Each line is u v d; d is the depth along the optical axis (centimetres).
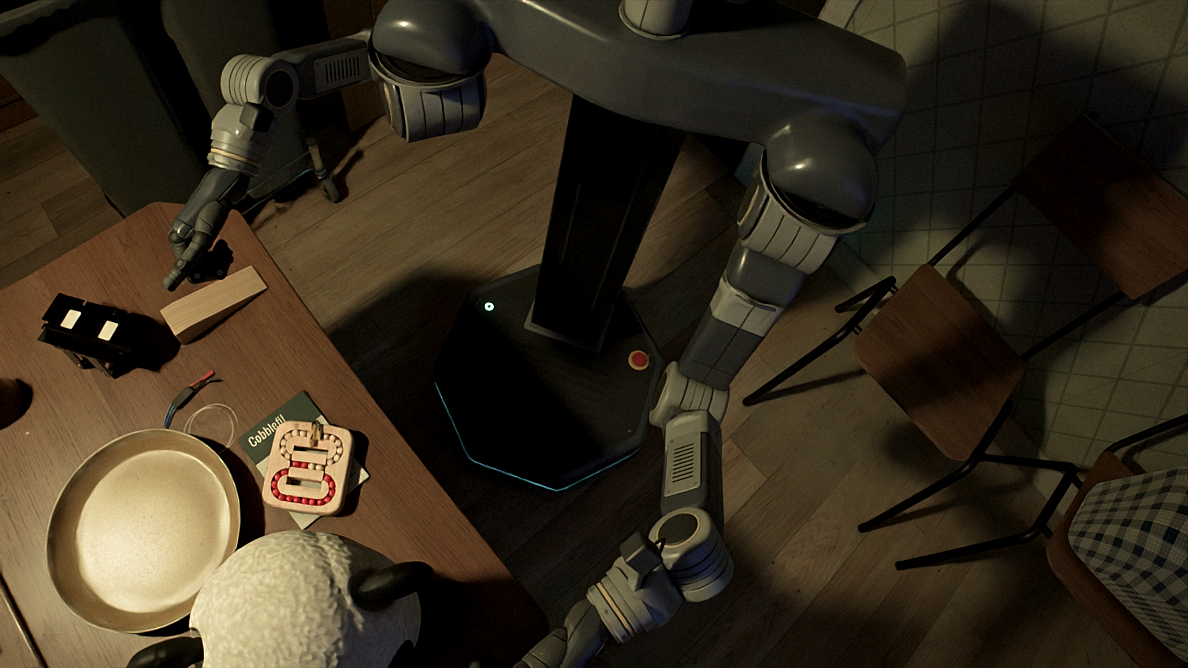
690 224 195.1
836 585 155.0
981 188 141.4
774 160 59.4
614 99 59.5
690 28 57.0
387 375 161.3
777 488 163.8
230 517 72.5
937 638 152.3
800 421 172.8
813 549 158.2
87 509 69.8
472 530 77.3
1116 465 130.3
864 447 172.3
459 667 70.4
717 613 148.4
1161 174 109.1
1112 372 138.4
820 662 146.3
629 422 139.1
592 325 135.8
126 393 77.1
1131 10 99.3
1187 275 114.8
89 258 83.9
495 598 74.3
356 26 160.0
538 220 187.4
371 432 80.4
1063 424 157.4
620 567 57.3
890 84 58.6
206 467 74.5
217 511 72.6
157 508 71.4
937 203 153.7
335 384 82.3
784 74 56.4
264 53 129.2
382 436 80.5
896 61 60.4
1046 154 115.5
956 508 168.6
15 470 70.7
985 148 134.9
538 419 136.2
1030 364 156.4
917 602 155.8
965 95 131.6
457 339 141.2
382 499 77.2
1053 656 154.2
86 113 106.0
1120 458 148.4
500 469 137.5
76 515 69.1
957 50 127.1
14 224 162.1
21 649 63.2
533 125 202.6
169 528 70.7
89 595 65.9
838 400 177.4
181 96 144.6
